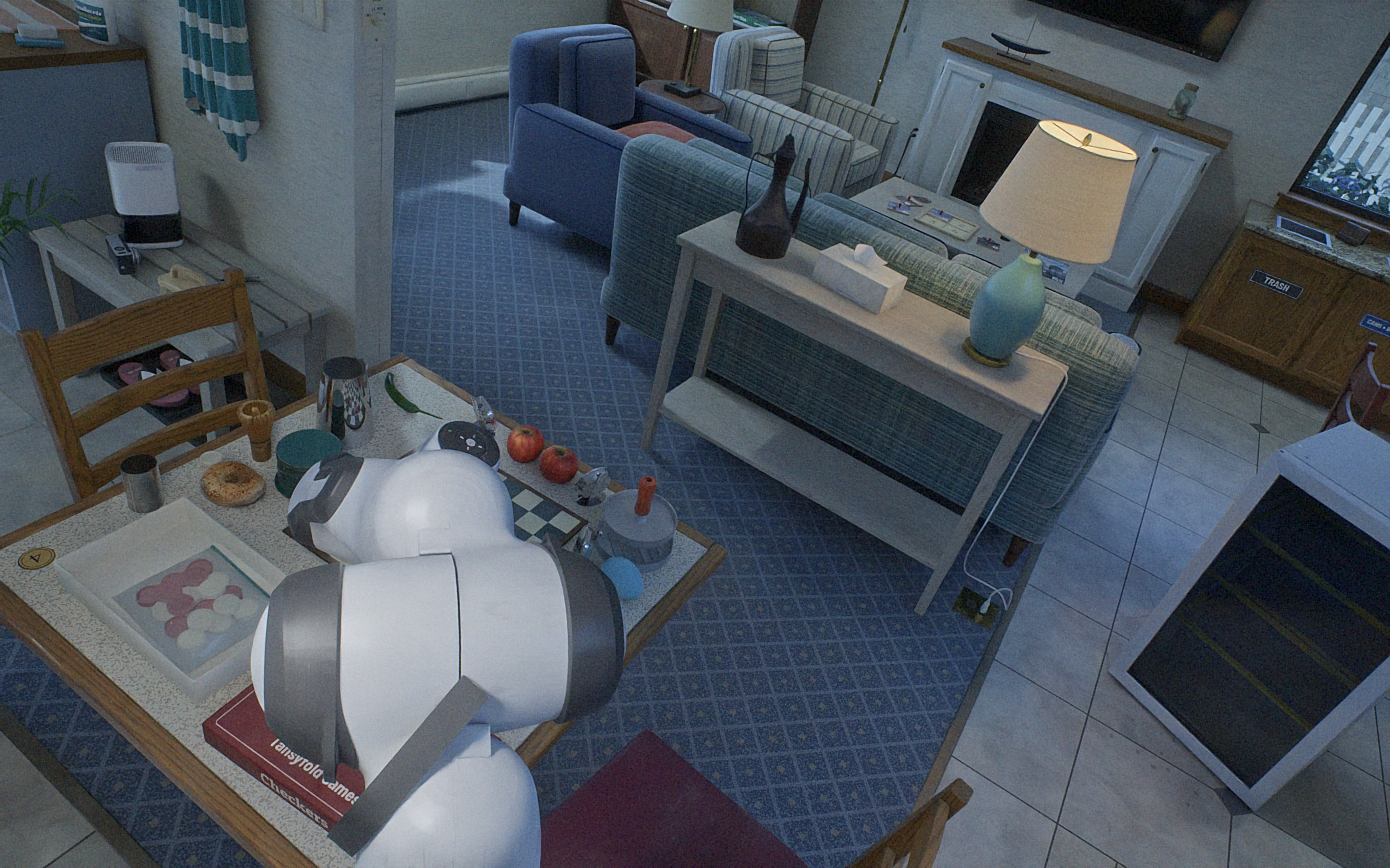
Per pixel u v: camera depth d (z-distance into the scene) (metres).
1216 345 4.629
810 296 2.328
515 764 0.499
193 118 2.427
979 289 2.213
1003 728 2.285
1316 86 4.332
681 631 2.308
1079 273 3.920
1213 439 3.886
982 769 2.164
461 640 0.486
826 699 2.233
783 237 2.434
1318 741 2.070
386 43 2.049
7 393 2.445
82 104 2.330
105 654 1.095
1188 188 4.475
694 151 2.825
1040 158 1.922
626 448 2.882
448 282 3.482
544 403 2.979
